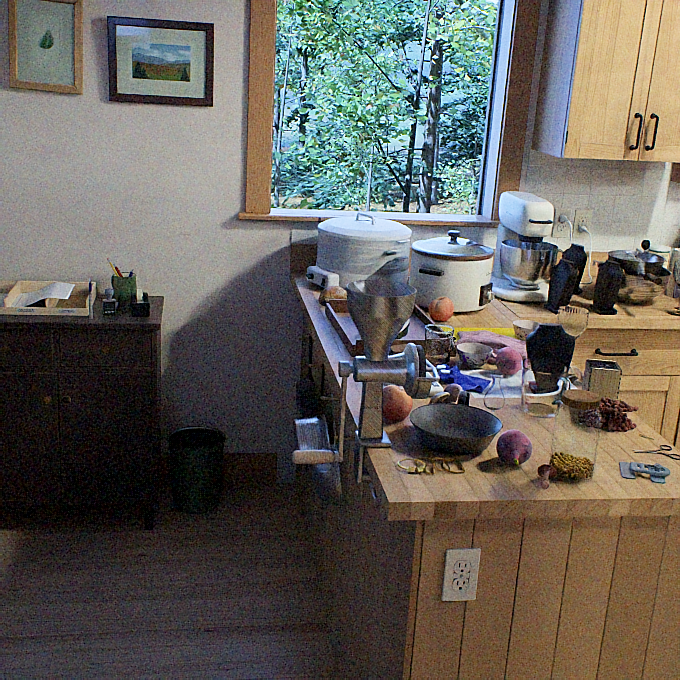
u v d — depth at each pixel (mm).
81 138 3276
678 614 1916
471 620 1844
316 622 2887
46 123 3244
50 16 3122
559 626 1881
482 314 3046
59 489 3251
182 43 3209
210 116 3319
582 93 3172
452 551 1784
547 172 3566
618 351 3177
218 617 2883
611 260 3146
